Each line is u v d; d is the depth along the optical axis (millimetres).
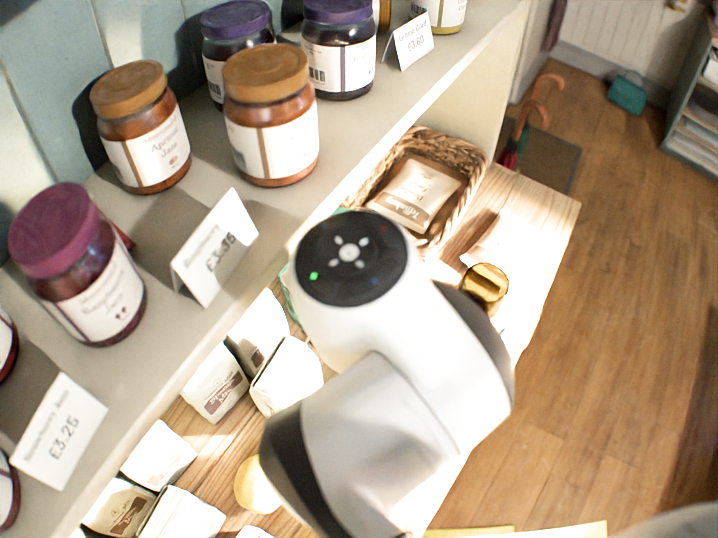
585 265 1997
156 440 537
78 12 307
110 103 312
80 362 298
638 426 1549
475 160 976
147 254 358
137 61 348
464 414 273
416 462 267
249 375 733
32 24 270
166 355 308
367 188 940
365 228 285
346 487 245
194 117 462
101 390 287
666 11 2316
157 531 451
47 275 233
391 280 267
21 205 345
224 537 577
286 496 252
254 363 681
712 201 2305
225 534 580
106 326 287
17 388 278
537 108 1195
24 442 215
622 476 1434
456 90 922
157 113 345
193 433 671
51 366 293
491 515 1380
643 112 2776
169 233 371
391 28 583
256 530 545
